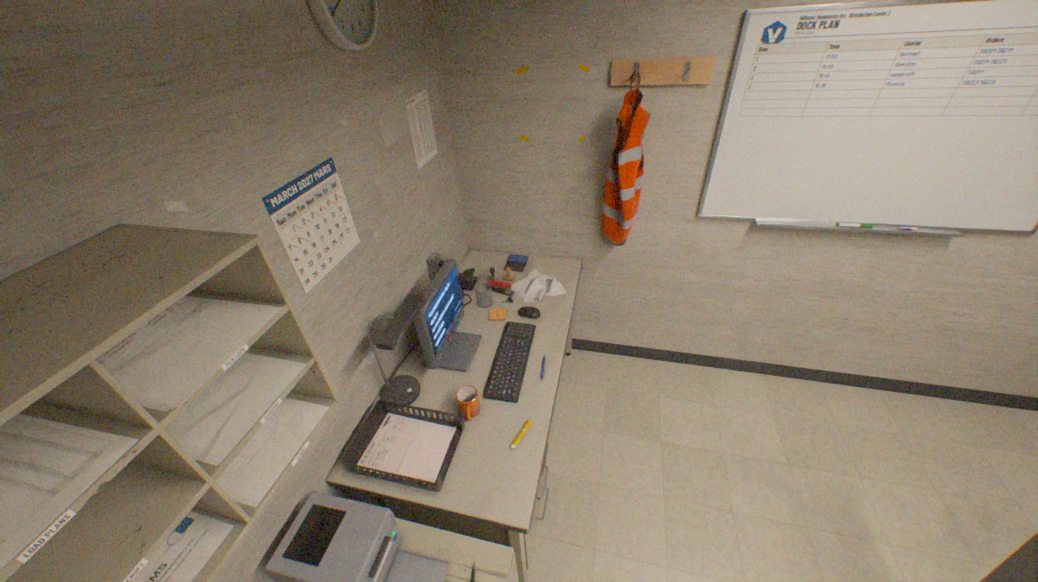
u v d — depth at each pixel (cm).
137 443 51.6
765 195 188.0
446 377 168.7
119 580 51.6
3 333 49.2
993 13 136.3
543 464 144.8
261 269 69.0
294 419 85.9
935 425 218.3
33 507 45.7
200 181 86.1
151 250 63.7
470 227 241.2
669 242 215.6
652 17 160.5
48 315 51.6
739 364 252.2
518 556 142.4
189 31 81.1
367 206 144.6
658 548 180.1
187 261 60.2
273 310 71.5
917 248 187.3
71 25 64.2
